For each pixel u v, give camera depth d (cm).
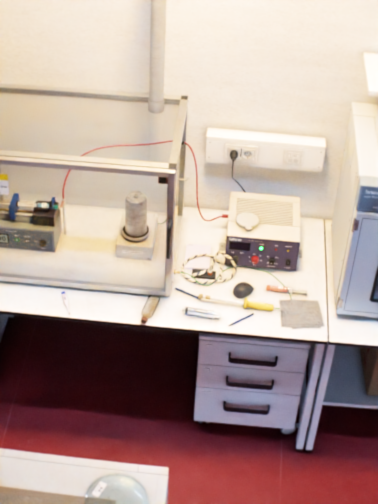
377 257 340.7
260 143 380.2
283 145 379.7
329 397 399.1
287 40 356.3
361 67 360.6
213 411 399.1
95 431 410.4
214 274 379.0
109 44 364.7
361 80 364.4
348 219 345.3
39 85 380.0
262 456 403.2
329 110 375.1
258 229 377.7
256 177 400.5
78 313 360.8
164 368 440.8
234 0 347.3
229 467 398.2
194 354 448.4
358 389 403.1
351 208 339.2
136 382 433.4
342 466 400.0
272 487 390.7
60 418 415.0
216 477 393.9
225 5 349.0
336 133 381.9
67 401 422.8
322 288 376.8
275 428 415.5
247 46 359.8
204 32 357.5
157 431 411.9
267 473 396.3
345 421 419.6
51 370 436.8
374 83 337.0
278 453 404.7
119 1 351.9
